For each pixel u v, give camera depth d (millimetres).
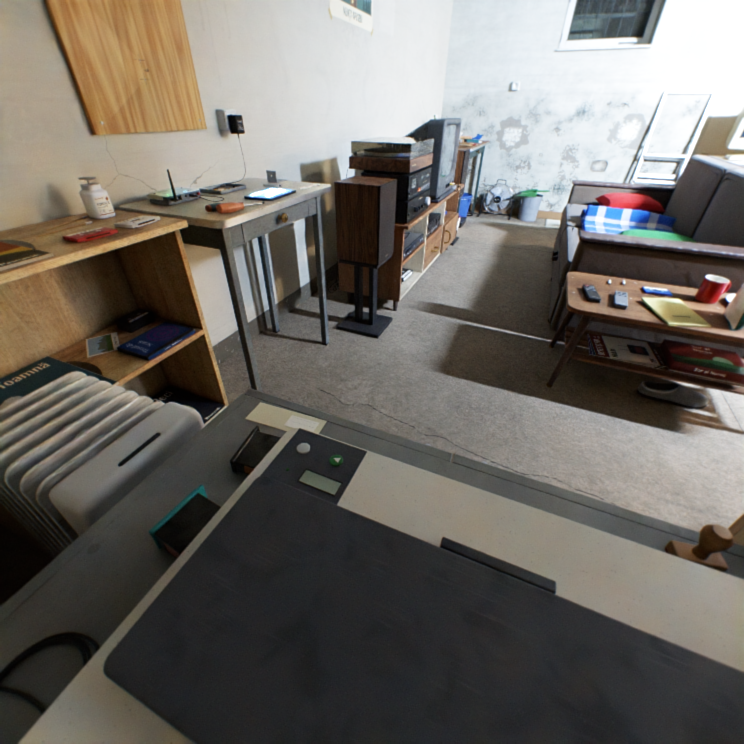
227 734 187
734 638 230
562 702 199
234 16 1462
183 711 194
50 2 942
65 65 1014
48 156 1028
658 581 258
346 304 2434
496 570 256
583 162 3982
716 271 1609
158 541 409
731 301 1385
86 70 1046
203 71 1397
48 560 1050
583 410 1595
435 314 2327
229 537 273
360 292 2092
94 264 1191
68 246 862
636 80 3497
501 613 233
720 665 213
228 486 486
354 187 1682
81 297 1179
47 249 843
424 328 2177
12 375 1038
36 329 1087
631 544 280
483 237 3734
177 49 1268
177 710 195
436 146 2272
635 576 260
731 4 3048
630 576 260
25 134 972
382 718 193
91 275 1191
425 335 2110
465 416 1557
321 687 203
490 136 4195
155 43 1198
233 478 496
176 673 207
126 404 692
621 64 3482
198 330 1268
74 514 512
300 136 2019
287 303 2294
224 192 1391
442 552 265
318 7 1902
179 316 1289
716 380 1525
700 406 1598
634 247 1694
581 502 472
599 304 1503
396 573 253
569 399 1655
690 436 1473
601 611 242
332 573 253
